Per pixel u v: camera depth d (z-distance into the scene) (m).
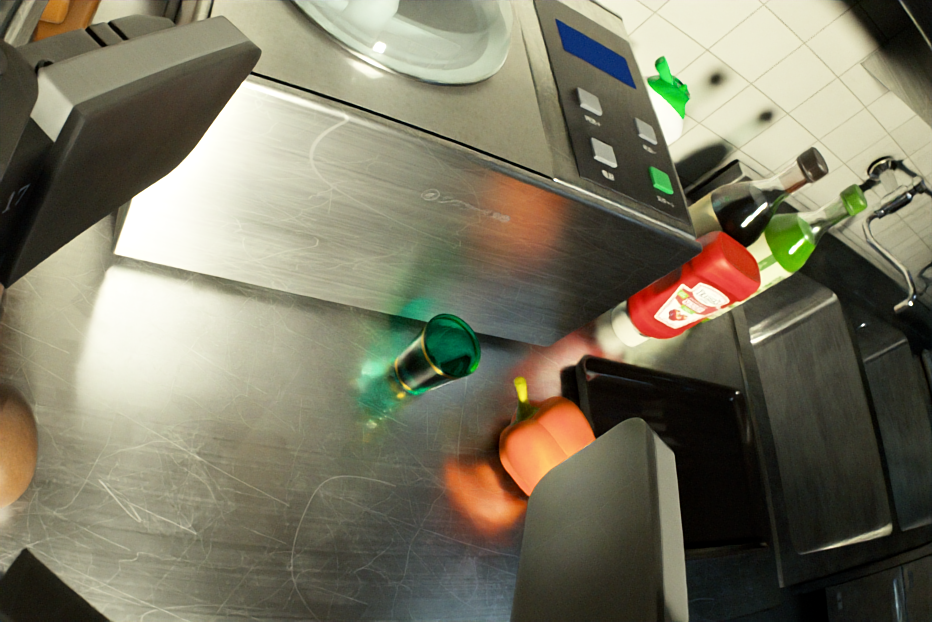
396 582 0.478
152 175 0.079
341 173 0.398
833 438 1.183
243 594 0.411
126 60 0.055
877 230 1.171
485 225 0.460
